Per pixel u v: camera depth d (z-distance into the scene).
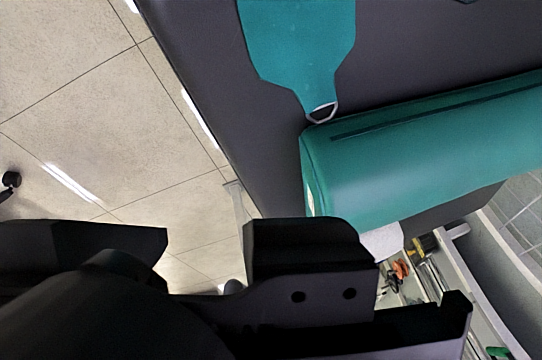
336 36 0.215
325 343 0.061
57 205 1.065
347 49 0.229
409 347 0.052
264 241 0.068
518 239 0.766
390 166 0.271
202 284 2.168
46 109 0.722
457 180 0.295
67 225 0.076
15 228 0.068
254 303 0.056
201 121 0.924
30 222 0.070
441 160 0.274
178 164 1.059
